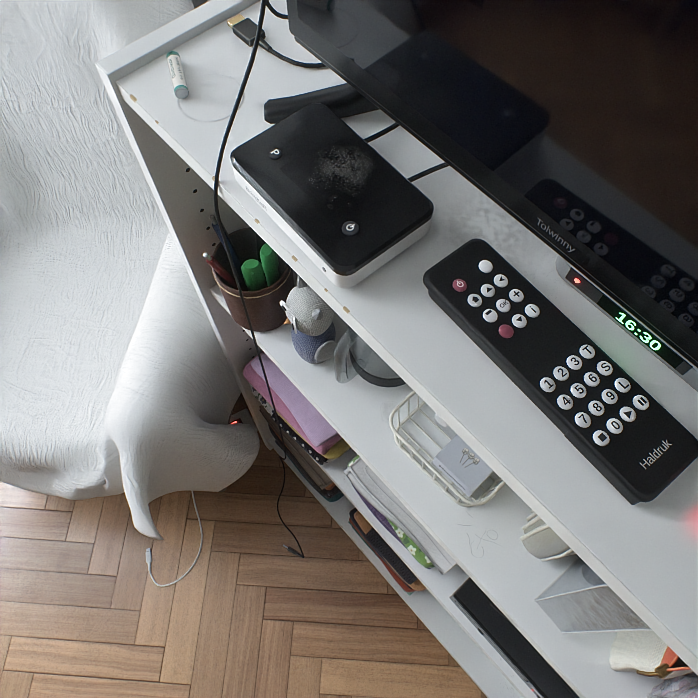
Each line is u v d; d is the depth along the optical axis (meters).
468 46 0.321
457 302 0.380
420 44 0.349
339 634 1.266
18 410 1.015
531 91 0.307
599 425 0.346
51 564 1.325
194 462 0.975
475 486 0.648
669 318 0.332
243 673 1.236
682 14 0.228
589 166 0.309
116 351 1.063
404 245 0.408
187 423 0.879
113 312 1.096
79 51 0.873
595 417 0.349
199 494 1.389
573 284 0.398
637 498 0.331
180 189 0.626
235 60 0.498
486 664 1.175
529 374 0.360
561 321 0.375
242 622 1.276
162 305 0.909
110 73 0.482
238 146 0.424
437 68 0.350
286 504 1.380
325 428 0.919
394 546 0.957
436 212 0.433
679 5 0.227
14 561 1.327
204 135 0.464
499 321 0.375
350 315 0.399
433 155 0.455
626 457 0.339
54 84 0.932
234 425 1.005
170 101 0.479
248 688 1.224
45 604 1.290
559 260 0.400
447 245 0.421
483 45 0.313
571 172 0.321
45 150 1.045
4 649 1.254
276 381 0.950
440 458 0.661
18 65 0.915
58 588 1.304
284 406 0.962
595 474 0.354
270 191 0.407
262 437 1.368
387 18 0.357
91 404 1.021
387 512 0.869
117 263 1.139
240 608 1.287
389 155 0.455
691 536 0.339
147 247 1.148
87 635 1.265
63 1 0.811
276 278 0.709
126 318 1.090
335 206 0.402
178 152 0.475
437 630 1.201
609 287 0.353
